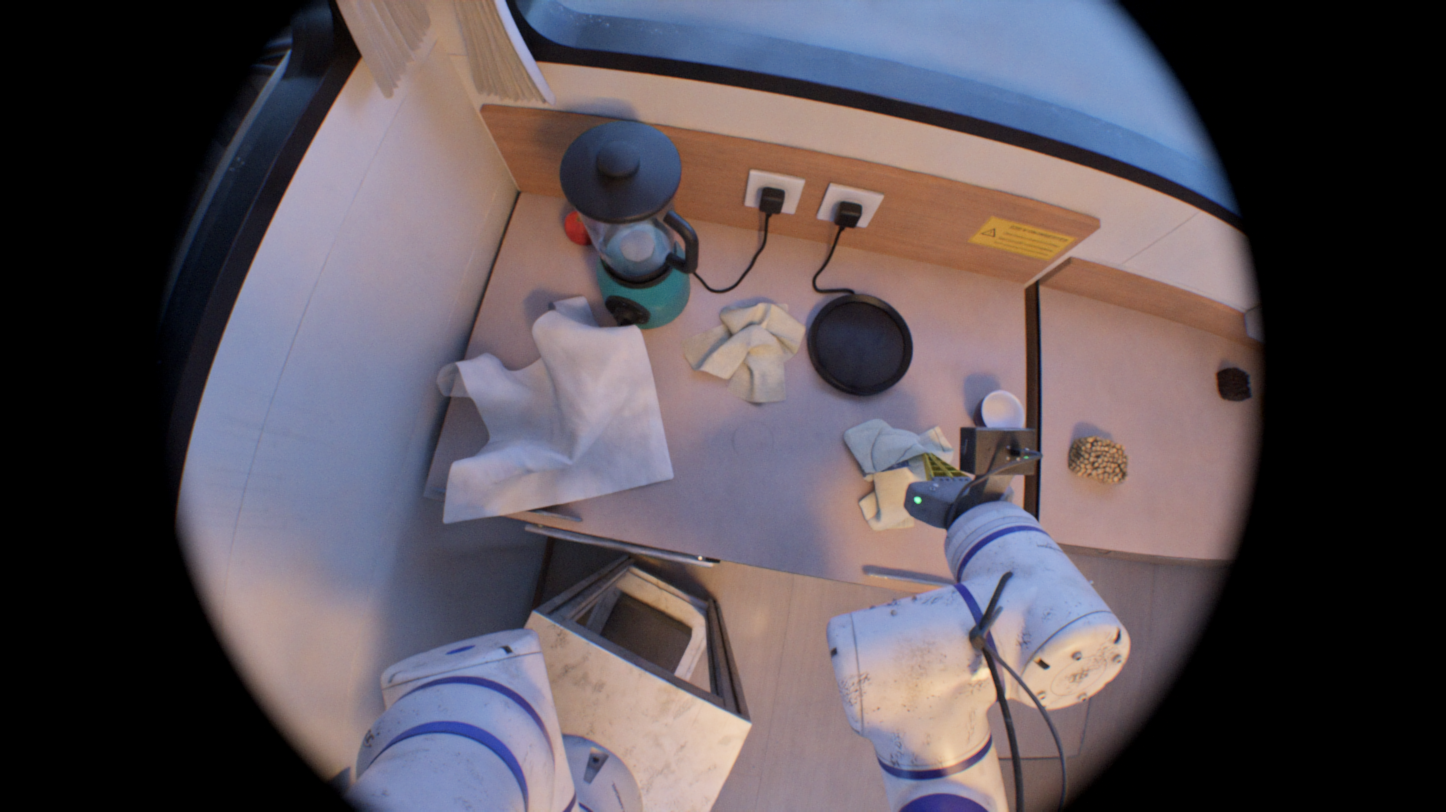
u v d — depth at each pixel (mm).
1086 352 818
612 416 705
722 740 617
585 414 667
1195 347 831
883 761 363
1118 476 720
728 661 895
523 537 1277
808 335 803
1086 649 312
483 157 753
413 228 620
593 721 618
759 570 1554
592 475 733
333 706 568
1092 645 310
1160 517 742
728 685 744
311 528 517
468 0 476
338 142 459
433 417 757
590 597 871
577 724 616
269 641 452
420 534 767
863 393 768
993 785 330
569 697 625
